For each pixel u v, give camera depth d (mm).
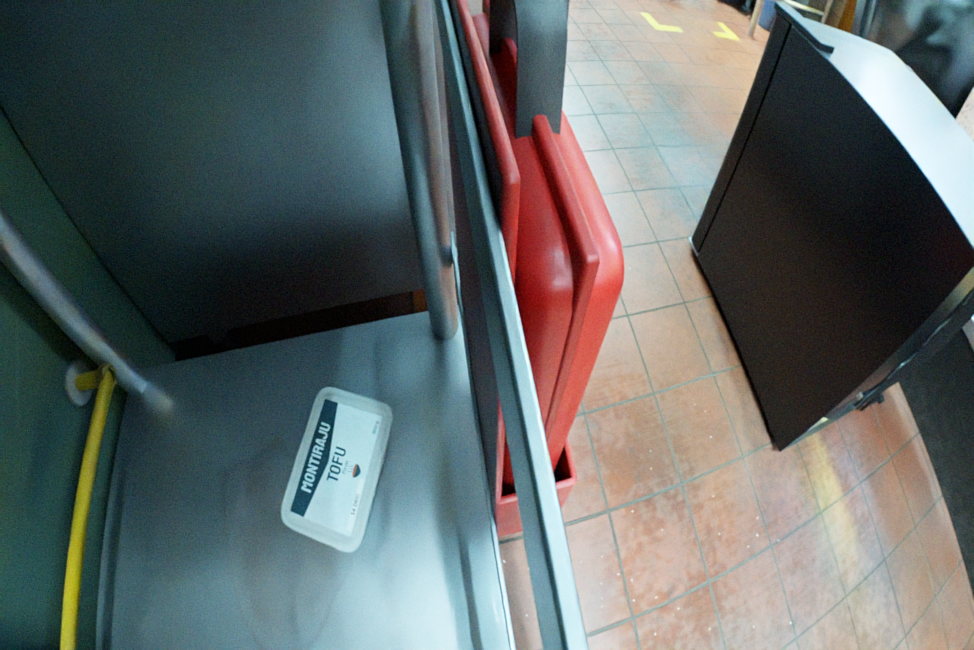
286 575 361
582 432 679
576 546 586
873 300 408
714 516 600
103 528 364
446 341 507
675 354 755
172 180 395
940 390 579
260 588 351
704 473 638
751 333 697
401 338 508
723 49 1510
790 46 483
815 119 468
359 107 414
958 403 527
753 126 617
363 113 420
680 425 683
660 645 505
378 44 369
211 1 282
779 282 605
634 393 715
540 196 127
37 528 249
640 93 1234
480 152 88
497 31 167
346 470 378
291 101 384
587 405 704
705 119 1185
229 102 359
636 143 1087
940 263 295
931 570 483
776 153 566
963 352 514
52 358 320
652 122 1149
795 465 633
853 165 414
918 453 615
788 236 569
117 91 294
